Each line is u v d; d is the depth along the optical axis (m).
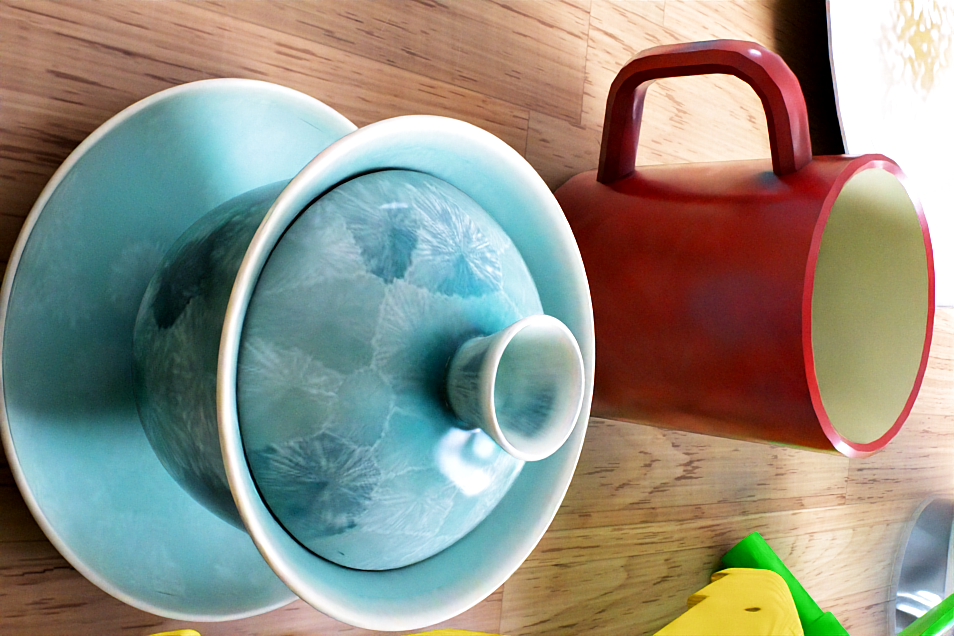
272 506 0.206
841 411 0.342
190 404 0.209
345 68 0.301
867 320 0.354
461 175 0.232
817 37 0.480
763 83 0.300
